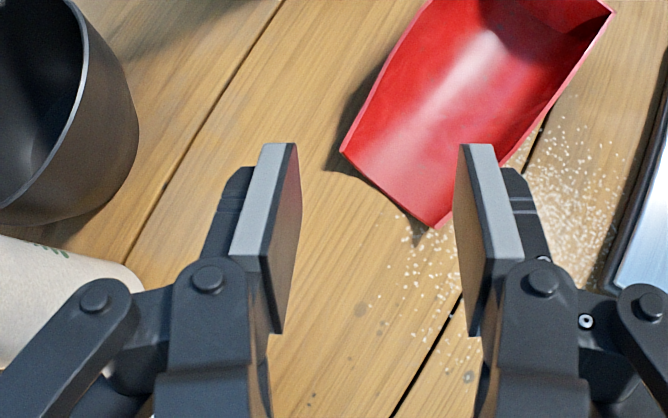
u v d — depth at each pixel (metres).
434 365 0.242
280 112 0.279
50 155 0.192
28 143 0.293
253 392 0.063
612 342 0.070
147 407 0.085
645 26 0.261
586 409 0.052
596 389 0.075
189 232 0.272
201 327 0.073
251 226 0.091
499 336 0.068
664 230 0.217
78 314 0.076
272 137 0.277
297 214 0.118
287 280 0.105
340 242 0.261
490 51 0.267
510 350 0.066
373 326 0.250
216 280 0.078
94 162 0.224
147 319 0.081
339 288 0.256
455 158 0.257
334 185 0.267
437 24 0.249
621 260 0.223
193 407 0.057
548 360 0.064
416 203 0.256
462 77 0.266
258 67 0.287
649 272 0.214
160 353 0.079
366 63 0.278
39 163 0.291
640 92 0.254
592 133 0.253
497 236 0.085
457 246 0.114
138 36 0.304
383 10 0.284
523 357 0.065
